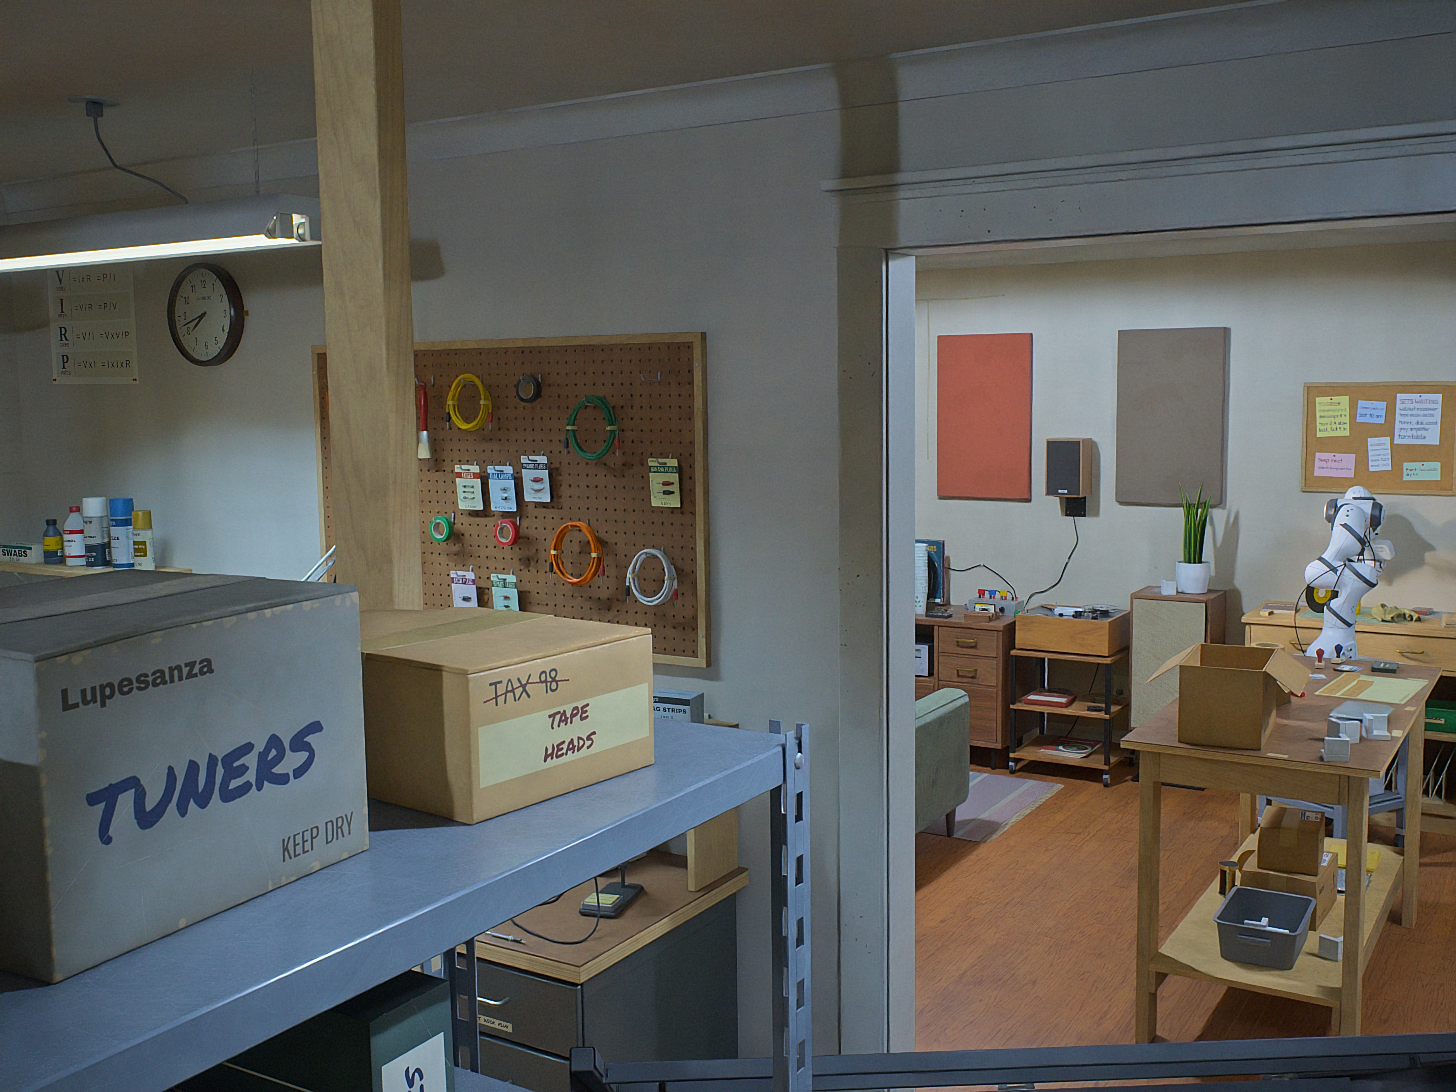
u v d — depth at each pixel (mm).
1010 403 6939
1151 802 3865
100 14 2329
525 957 2677
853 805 2962
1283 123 2413
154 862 713
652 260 3112
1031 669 6942
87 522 4035
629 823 914
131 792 699
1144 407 6601
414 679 918
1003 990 4308
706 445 3077
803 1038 1124
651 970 2847
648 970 2837
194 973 678
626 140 3116
